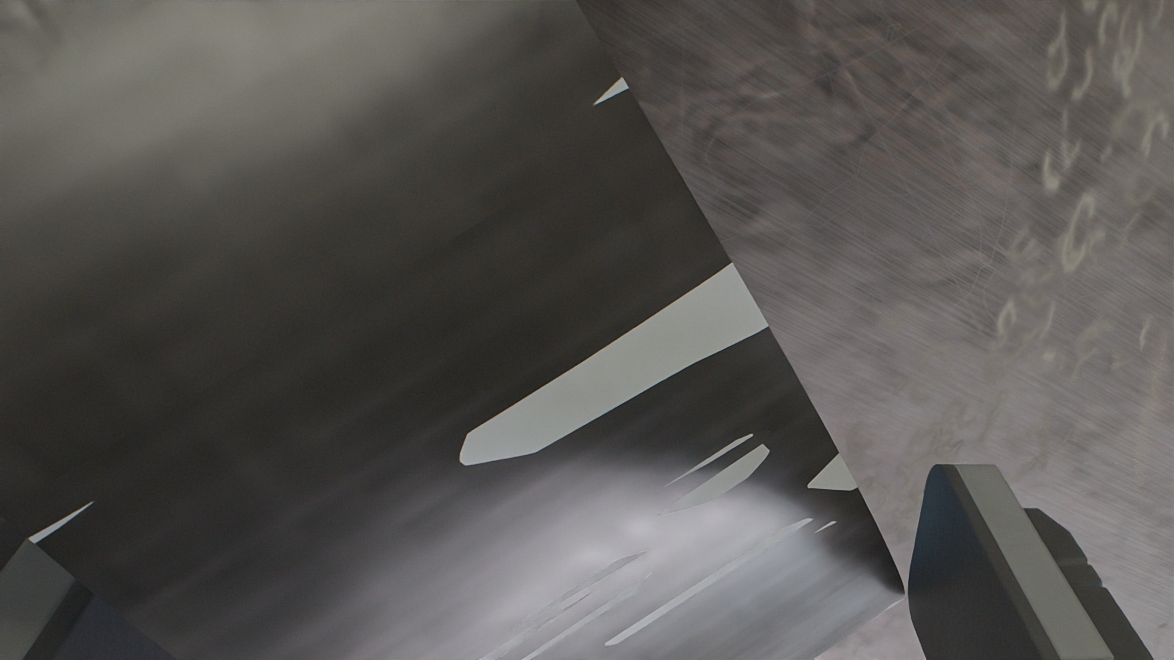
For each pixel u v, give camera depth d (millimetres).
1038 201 245
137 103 68
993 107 231
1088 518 296
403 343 75
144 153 69
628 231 77
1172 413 288
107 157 68
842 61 216
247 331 72
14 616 79
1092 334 266
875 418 256
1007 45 226
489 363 78
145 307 71
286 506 77
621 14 199
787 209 226
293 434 76
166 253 70
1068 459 283
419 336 75
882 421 258
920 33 219
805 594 107
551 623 92
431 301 75
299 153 70
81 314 70
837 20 212
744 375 85
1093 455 286
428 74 71
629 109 74
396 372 76
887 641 291
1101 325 266
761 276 230
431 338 76
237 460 75
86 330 70
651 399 83
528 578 88
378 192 72
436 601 85
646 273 78
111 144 68
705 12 203
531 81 72
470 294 75
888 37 217
